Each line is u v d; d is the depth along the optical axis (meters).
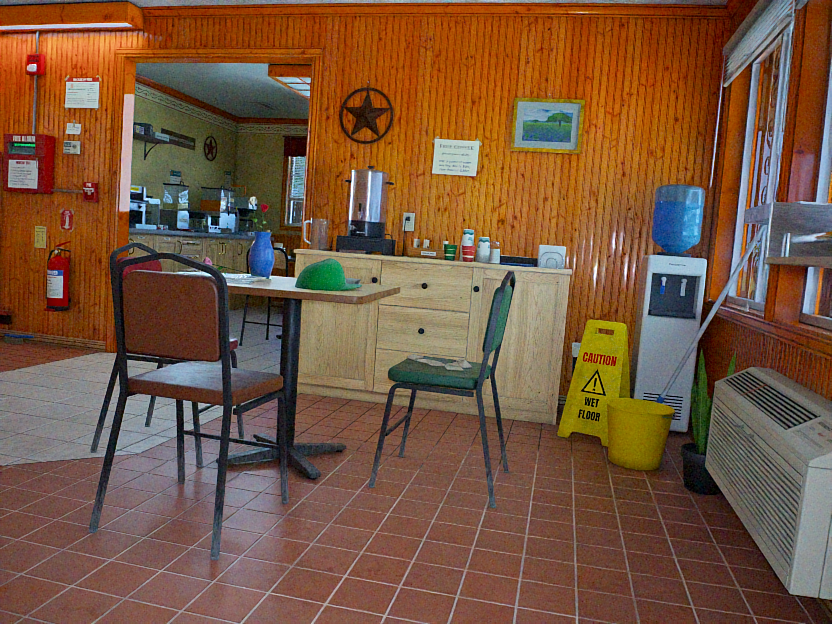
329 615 1.663
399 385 2.526
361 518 2.275
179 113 7.488
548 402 3.715
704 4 3.802
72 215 4.865
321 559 1.957
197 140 7.908
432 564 1.981
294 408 2.803
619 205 4.039
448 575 1.917
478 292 3.753
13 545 1.876
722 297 3.152
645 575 1.996
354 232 4.056
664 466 3.105
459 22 4.161
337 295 2.349
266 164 8.754
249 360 4.988
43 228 4.925
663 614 1.775
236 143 8.823
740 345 3.056
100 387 3.810
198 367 2.299
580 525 2.351
